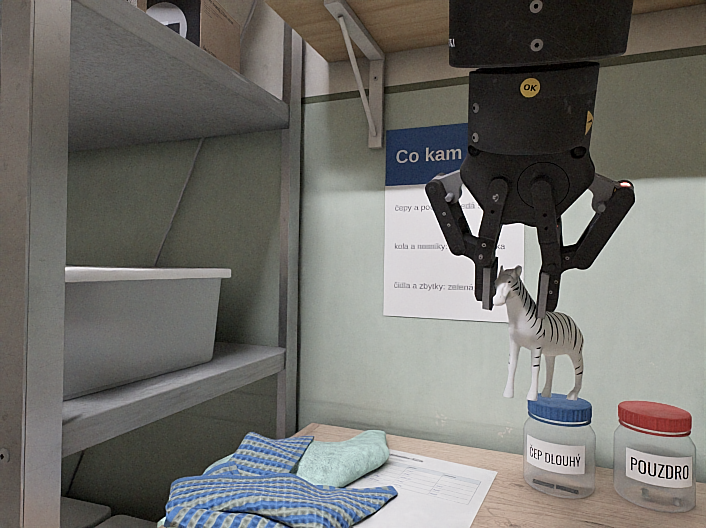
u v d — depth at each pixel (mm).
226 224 884
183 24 676
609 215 298
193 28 672
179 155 927
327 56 782
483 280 356
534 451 560
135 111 728
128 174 976
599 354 651
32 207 382
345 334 792
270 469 535
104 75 588
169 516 441
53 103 398
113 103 692
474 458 653
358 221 786
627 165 642
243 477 521
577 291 662
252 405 857
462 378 719
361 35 684
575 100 270
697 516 508
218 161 892
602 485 577
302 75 829
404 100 759
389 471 606
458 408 721
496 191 316
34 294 385
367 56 752
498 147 289
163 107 707
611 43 250
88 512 775
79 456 1017
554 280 336
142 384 551
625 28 255
